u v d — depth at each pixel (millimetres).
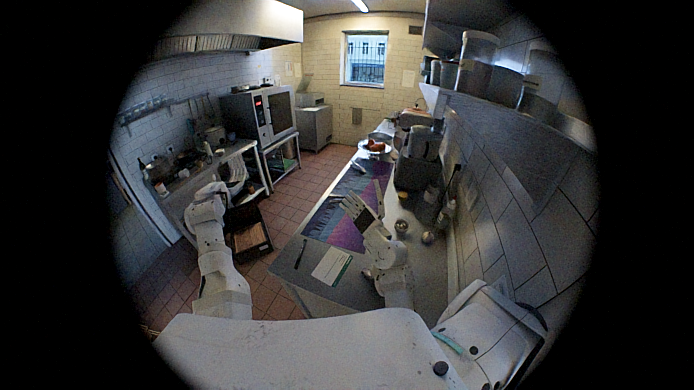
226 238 1687
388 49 2410
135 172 955
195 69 1251
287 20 1353
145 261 1204
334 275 586
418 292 538
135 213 1751
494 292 170
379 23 2172
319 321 53
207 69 1391
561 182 181
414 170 928
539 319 104
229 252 389
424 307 494
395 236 738
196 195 408
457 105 212
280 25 1308
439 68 594
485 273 368
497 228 374
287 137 2346
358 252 669
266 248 1555
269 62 2249
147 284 1017
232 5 758
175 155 1377
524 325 110
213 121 1746
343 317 54
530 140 188
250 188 1962
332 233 740
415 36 2138
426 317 466
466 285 445
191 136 1515
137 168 970
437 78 625
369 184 1044
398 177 985
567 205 162
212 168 1332
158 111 1040
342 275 588
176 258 1361
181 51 960
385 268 432
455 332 112
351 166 1210
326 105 3281
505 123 195
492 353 81
